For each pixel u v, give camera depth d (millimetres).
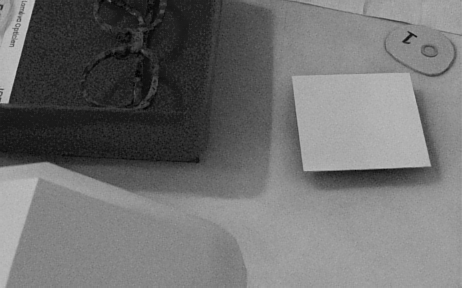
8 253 146
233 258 165
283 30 669
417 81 643
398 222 572
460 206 580
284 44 661
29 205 151
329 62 652
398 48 658
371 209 577
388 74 630
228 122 616
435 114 625
